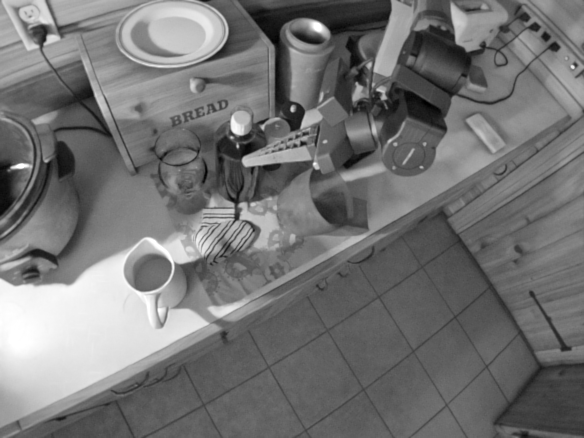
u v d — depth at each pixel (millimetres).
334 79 380
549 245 1339
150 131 609
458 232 1819
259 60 630
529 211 1372
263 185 706
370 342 1507
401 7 531
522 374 1564
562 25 951
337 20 936
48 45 570
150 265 541
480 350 1581
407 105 335
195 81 564
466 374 1518
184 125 643
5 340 492
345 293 1581
